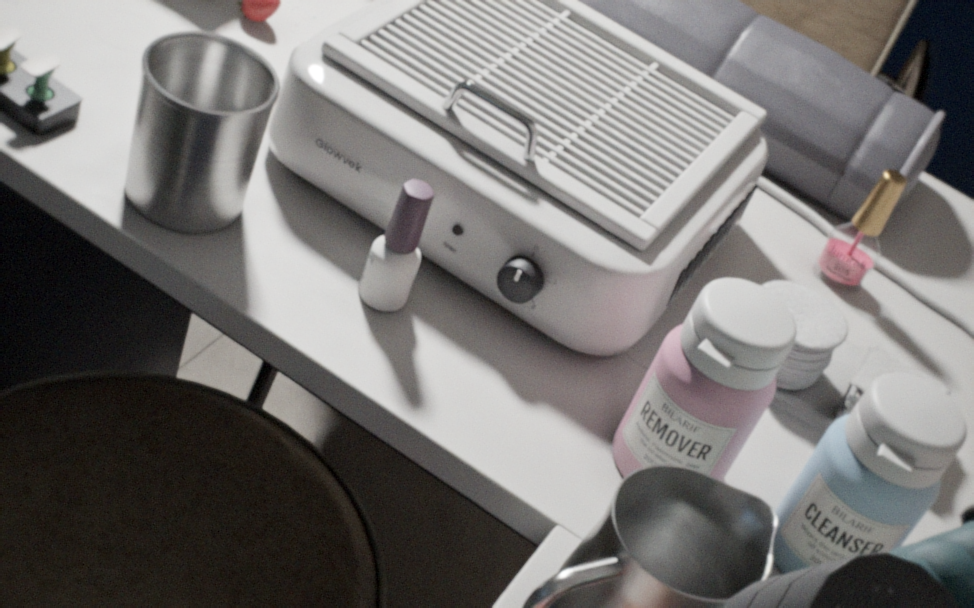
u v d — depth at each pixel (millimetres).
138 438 1089
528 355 849
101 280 1338
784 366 880
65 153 853
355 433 1831
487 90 890
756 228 1014
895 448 719
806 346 867
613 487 794
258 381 1596
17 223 1160
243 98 845
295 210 879
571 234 823
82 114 882
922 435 717
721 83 1049
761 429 865
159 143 797
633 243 828
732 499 667
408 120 854
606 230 836
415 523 1757
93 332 1382
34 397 1097
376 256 818
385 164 851
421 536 1746
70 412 1093
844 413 880
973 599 109
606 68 955
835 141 1033
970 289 1041
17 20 929
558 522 764
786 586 109
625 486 653
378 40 890
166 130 790
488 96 838
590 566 614
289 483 1107
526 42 942
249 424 1140
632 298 826
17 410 1082
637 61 966
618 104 921
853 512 741
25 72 873
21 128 857
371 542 1111
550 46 946
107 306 1378
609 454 811
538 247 826
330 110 854
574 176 854
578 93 917
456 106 862
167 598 997
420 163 840
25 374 1310
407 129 848
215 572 1024
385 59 880
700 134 925
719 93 966
